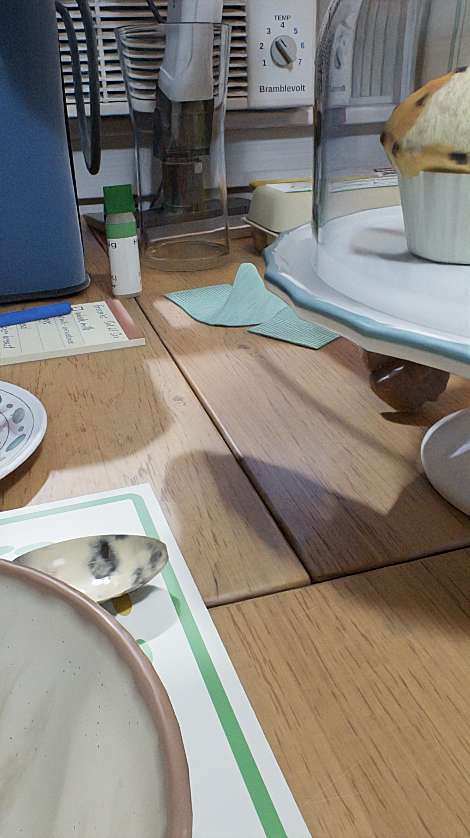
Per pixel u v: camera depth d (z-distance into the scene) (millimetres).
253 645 240
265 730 209
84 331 522
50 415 408
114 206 584
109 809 134
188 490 330
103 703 146
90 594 254
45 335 517
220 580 271
